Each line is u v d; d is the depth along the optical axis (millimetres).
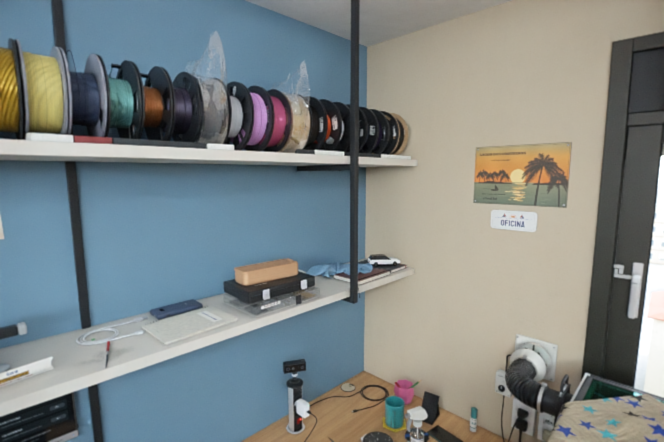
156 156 810
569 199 1177
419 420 1320
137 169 1050
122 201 1030
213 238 1239
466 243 1443
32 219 890
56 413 945
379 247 1759
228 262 1288
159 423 1163
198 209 1192
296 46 1410
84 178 960
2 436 869
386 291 1754
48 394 707
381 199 1723
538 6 1185
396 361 1751
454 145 1440
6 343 875
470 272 1443
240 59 1248
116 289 1040
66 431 965
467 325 1473
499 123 1310
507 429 1393
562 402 986
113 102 796
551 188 1207
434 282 1562
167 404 1176
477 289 1428
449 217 1484
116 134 1004
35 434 916
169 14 1071
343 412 1565
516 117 1267
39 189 895
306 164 1311
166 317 1033
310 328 1604
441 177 1493
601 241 1116
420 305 1624
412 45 1528
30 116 696
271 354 1463
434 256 1551
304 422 1502
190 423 1240
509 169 1297
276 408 1507
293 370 1420
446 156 1468
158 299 1127
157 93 875
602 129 1097
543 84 1198
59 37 884
